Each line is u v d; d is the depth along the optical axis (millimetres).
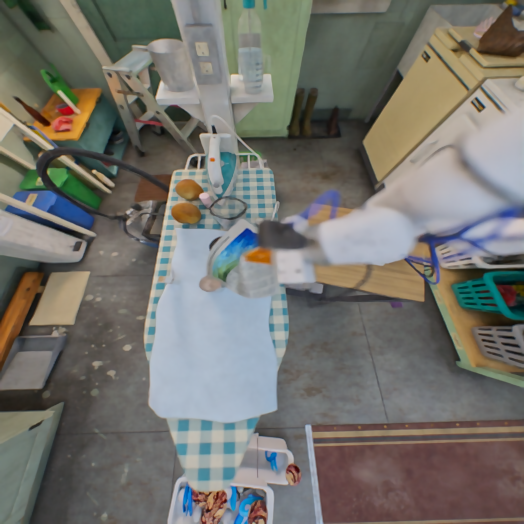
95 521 922
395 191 221
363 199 1697
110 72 1201
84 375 1167
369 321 1283
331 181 1784
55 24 1374
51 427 1036
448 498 944
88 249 1513
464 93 954
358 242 195
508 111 125
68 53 1533
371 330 1261
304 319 1291
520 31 844
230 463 375
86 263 1464
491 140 123
